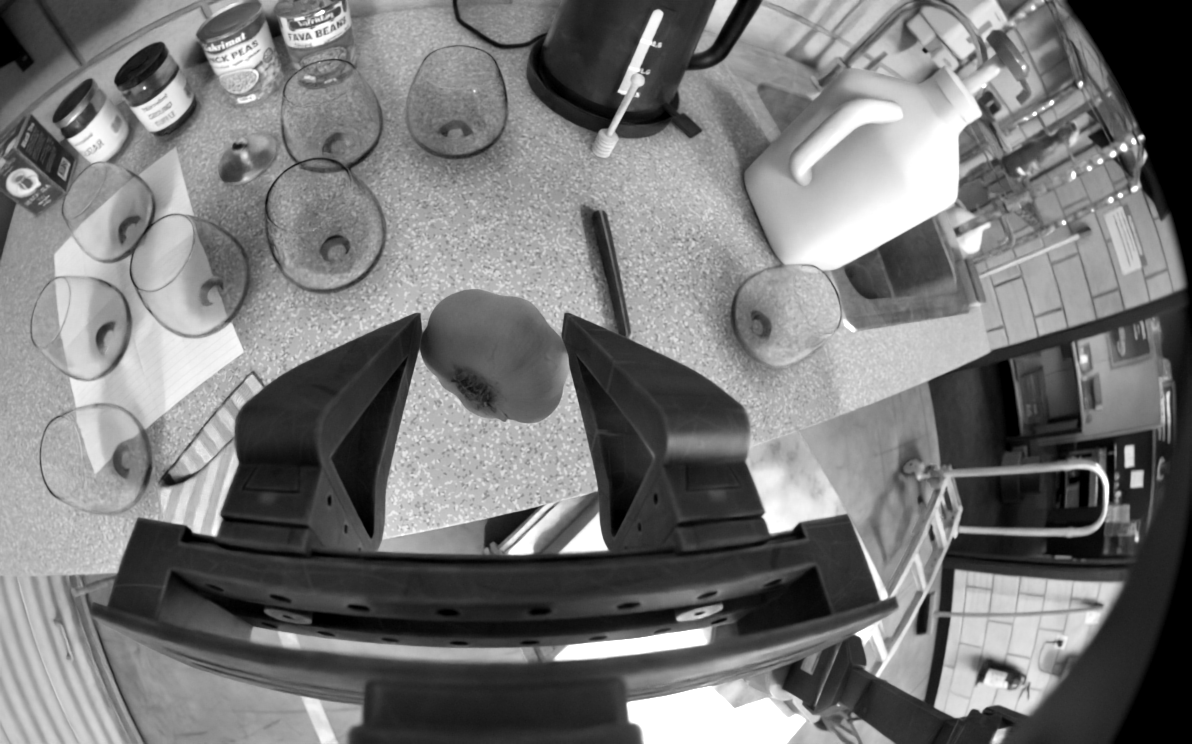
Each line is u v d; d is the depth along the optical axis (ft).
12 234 0.874
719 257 1.259
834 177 0.895
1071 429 3.504
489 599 0.200
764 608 0.254
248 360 1.019
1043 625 2.165
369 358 0.323
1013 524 5.767
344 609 0.212
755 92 1.440
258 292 1.043
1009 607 3.103
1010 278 3.041
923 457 5.037
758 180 1.228
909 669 4.602
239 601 0.256
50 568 0.809
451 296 0.409
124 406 0.939
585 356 0.398
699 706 1.487
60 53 0.545
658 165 1.275
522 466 1.089
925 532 3.818
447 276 1.121
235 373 1.010
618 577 0.209
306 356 1.044
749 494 0.238
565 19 0.939
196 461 0.955
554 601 0.200
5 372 0.838
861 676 0.902
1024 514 6.006
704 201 1.283
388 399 0.394
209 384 0.994
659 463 0.257
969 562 4.279
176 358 0.984
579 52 1.001
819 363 1.277
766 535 0.221
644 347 0.355
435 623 0.262
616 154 1.255
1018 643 2.645
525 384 0.398
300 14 0.791
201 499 0.936
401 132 1.160
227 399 0.989
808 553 0.213
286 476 0.237
